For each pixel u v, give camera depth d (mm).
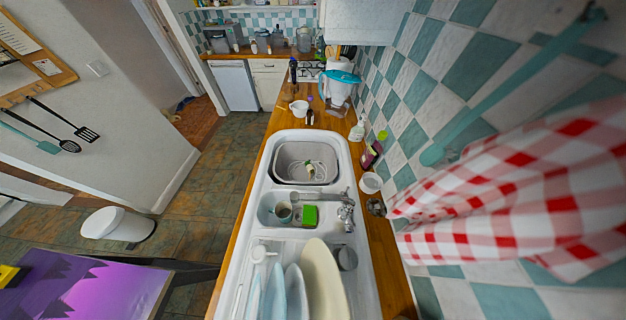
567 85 153
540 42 174
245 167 1766
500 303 204
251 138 2102
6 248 1159
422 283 356
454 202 230
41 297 431
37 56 673
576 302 138
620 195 93
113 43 1661
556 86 162
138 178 1198
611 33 116
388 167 542
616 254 111
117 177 1054
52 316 404
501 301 203
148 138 1266
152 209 1314
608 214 98
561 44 137
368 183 568
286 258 433
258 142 2048
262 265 404
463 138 275
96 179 939
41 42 685
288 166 879
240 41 1889
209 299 1007
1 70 579
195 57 1749
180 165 1613
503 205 167
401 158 467
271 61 1835
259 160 687
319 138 814
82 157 870
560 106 159
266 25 1955
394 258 437
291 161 904
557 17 151
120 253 1177
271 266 420
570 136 116
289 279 342
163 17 2041
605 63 127
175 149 1543
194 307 978
